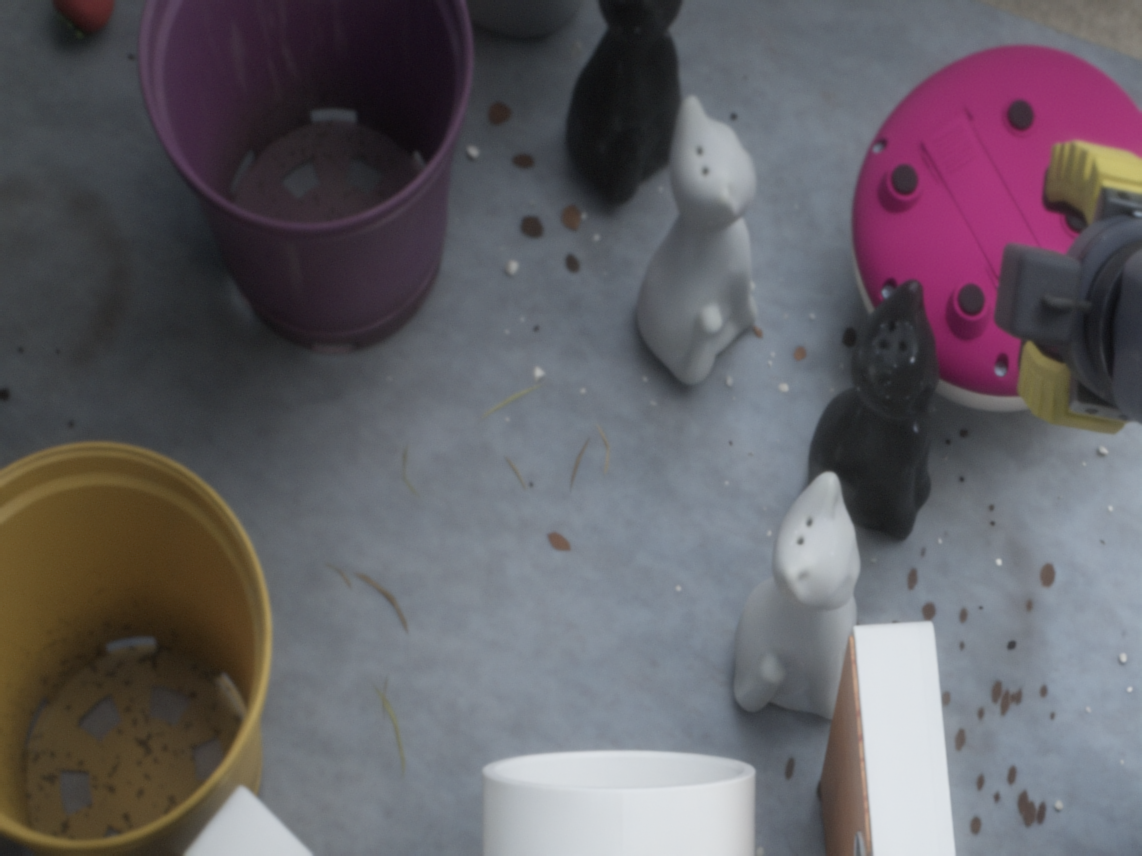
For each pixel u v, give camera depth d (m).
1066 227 0.968
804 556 0.883
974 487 1.019
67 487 0.864
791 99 1.055
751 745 0.975
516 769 0.917
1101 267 0.808
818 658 0.938
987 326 0.960
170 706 0.946
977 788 0.984
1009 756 0.989
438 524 0.981
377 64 0.990
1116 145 0.984
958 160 0.970
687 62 1.053
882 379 0.907
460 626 0.971
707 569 0.992
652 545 0.992
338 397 0.990
